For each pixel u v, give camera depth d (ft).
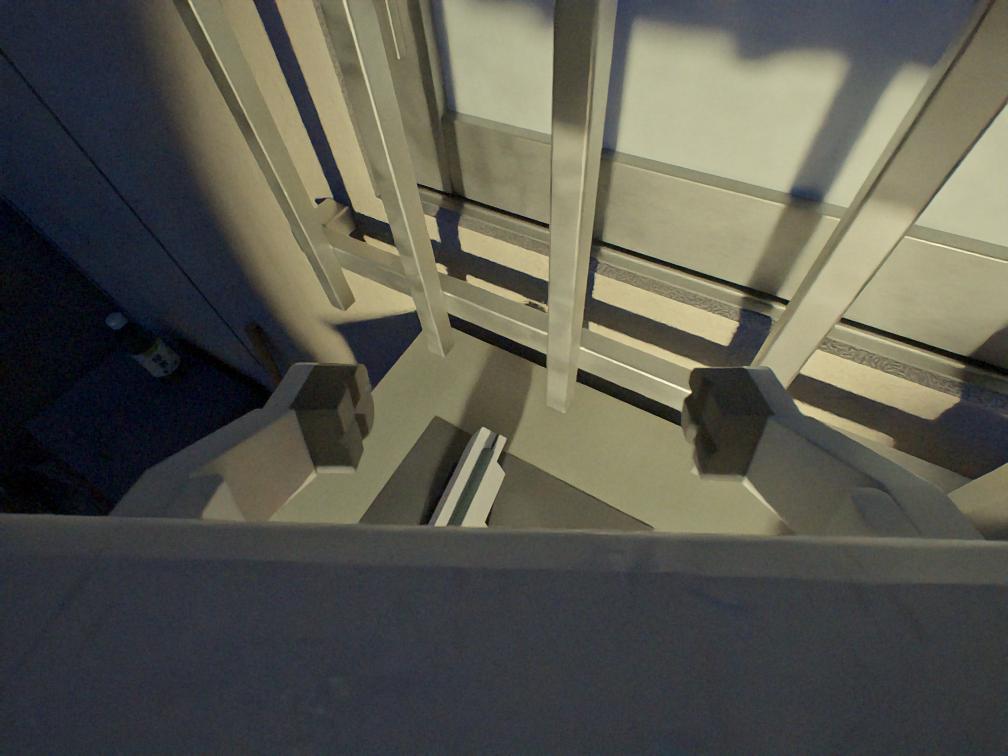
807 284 0.579
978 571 0.172
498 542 0.188
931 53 0.607
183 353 4.025
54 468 4.454
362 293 1.704
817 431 0.270
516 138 0.984
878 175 0.457
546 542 0.188
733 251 0.917
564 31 0.505
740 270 0.940
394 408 1.287
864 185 0.495
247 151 1.404
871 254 0.511
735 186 0.840
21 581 0.178
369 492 1.156
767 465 0.294
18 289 4.101
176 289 3.067
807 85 0.697
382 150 0.788
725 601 0.165
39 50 1.615
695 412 0.336
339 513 1.132
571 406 1.253
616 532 0.193
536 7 0.810
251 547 0.188
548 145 0.957
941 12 0.577
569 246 0.729
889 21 0.606
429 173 1.188
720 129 0.801
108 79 1.517
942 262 0.745
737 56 0.715
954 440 0.876
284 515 1.138
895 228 0.480
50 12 1.402
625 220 0.993
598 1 0.470
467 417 1.256
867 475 0.240
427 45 0.931
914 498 0.228
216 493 0.242
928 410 0.858
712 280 0.993
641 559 0.179
